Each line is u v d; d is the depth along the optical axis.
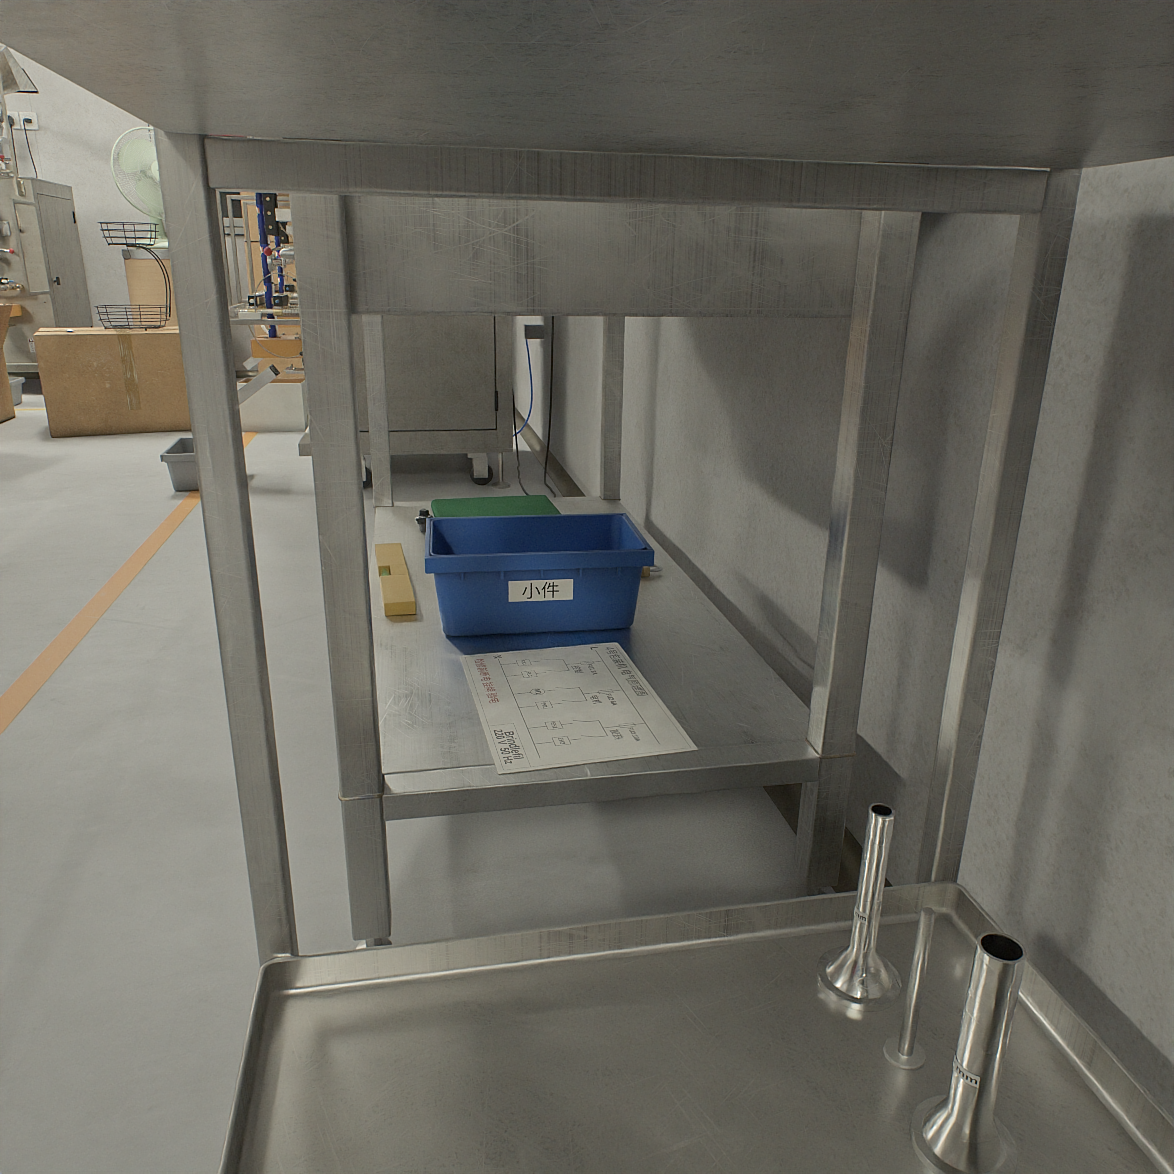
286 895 0.656
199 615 1.845
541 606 1.232
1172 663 0.615
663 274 0.797
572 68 0.310
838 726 0.940
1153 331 0.618
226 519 0.561
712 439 1.532
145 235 5.279
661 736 0.982
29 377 5.390
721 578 1.520
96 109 5.038
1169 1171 0.551
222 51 0.294
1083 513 0.690
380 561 1.479
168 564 2.150
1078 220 0.681
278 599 1.939
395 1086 0.602
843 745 0.949
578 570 1.218
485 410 2.820
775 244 0.807
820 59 0.291
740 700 1.068
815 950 0.728
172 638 1.731
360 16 0.249
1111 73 0.304
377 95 0.366
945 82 0.323
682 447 1.703
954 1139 0.549
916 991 0.609
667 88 0.342
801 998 0.680
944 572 0.876
